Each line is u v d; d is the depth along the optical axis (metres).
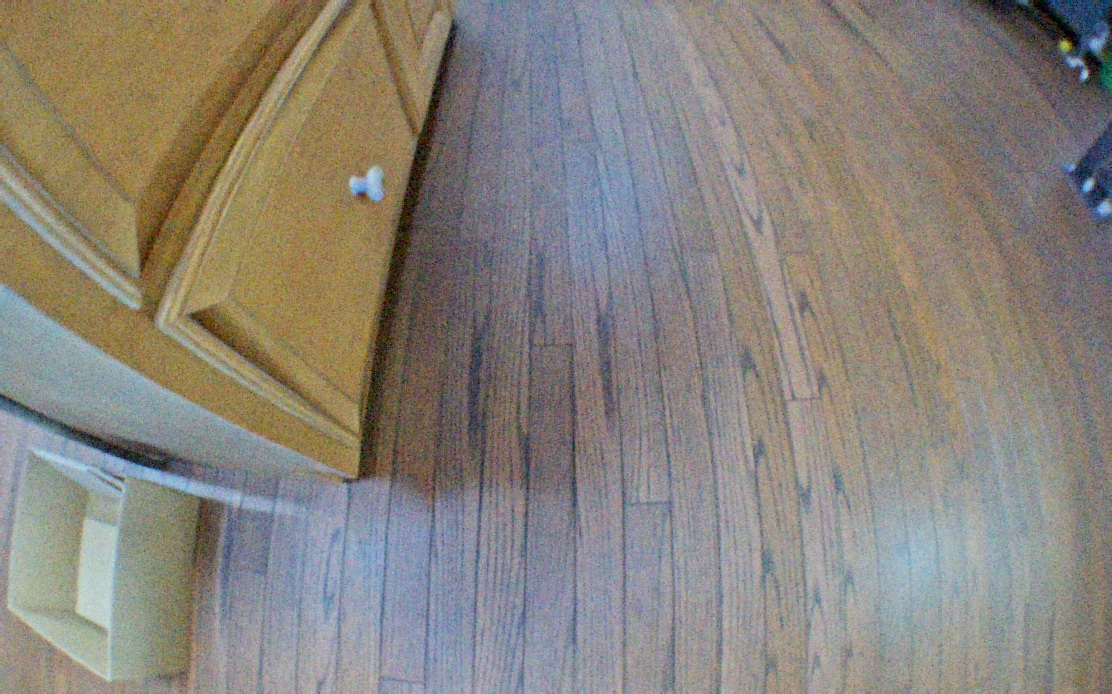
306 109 0.312
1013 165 0.699
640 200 0.712
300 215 0.312
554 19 1.028
